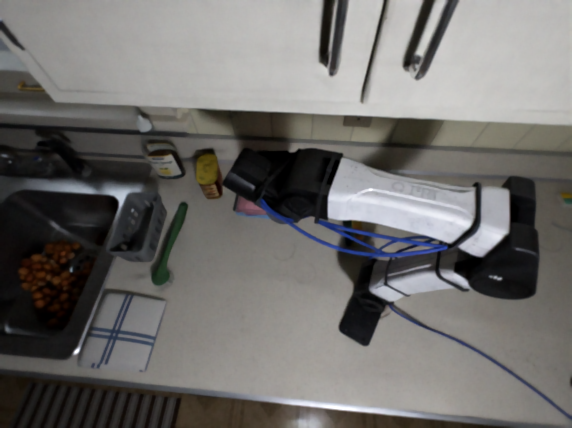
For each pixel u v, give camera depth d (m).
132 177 0.869
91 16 0.256
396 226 0.341
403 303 0.673
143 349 0.623
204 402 1.347
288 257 0.736
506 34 0.240
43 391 1.373
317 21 0.244
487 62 0.261
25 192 0.864
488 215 0.286
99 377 0.608
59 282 0.851
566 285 0.687
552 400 0.574
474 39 0.245
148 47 0.277
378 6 0.231
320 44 0.260
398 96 0.300
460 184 0.840
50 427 1.305
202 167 0.787
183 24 0.255
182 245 0.758
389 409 0.570
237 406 1.337
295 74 0.288
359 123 0.730
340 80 0.290
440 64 0.267
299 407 1.331
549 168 0.802
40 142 0.738
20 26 0.270
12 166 0.861
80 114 0.759
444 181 0.846
